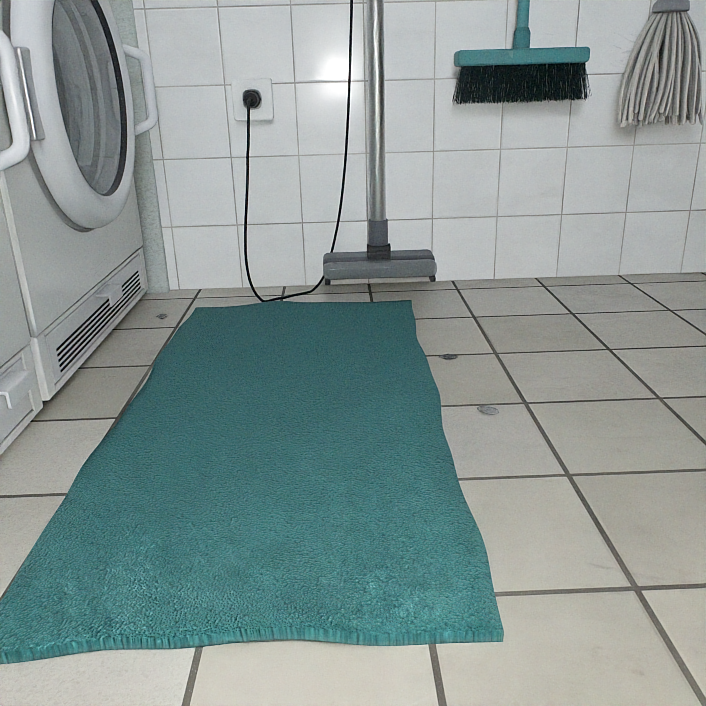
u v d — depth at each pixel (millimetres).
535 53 1388
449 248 1614
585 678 551
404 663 570
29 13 937
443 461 846
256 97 1424
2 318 896
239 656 582
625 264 1640
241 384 1092
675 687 541
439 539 703
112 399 1069
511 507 773
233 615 609
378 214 1481
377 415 973
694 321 1330
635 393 1039
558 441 909
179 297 1575
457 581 644
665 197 1584
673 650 575
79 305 1176
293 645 592
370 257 1514
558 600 634
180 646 590
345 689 547
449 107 1499
